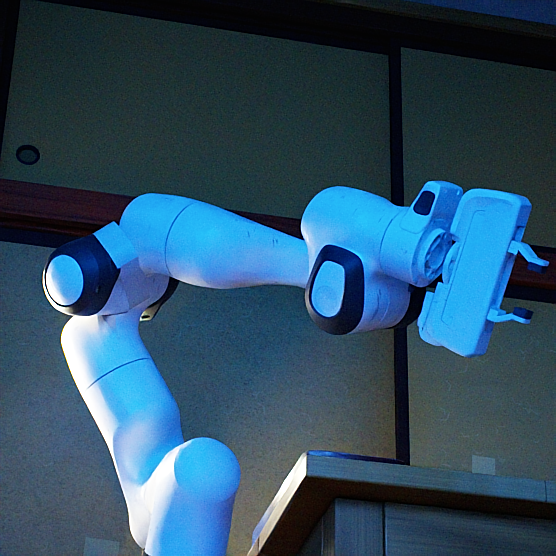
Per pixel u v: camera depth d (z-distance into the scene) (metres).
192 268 2.141
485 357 3.193
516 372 3.192
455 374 3.159
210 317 3.143
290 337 3.160
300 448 3.047
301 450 3.046
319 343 3.167
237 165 3.331
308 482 1.440
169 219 2.160
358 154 3.412
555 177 3.451
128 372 2.242
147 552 2.157
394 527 1.460
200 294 3.163
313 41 3.533
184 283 3.167
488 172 3.419
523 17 3.599
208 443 2.159
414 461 3.047
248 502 2.971
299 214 3.305
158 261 2.176
